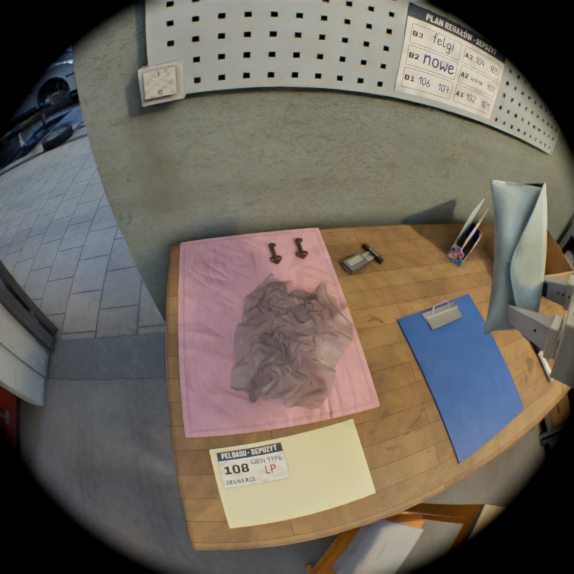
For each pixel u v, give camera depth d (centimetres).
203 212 59.4
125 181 48.3
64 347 130.7
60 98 282.9
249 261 60.5
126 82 32.5
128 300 154.2
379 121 48.1
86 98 31.7
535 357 48.1
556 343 15.3
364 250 64.4
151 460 103.6
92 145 39.6
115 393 120.9
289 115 45.3
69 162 262.3
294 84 38.5
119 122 38.1
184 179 51.8
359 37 31.6
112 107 35.3
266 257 61.4
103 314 147.1
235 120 44.2
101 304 150.9
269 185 57.3
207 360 47.3
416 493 33.6
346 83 39.1
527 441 103.6
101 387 121.4
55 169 255.7
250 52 34.1
